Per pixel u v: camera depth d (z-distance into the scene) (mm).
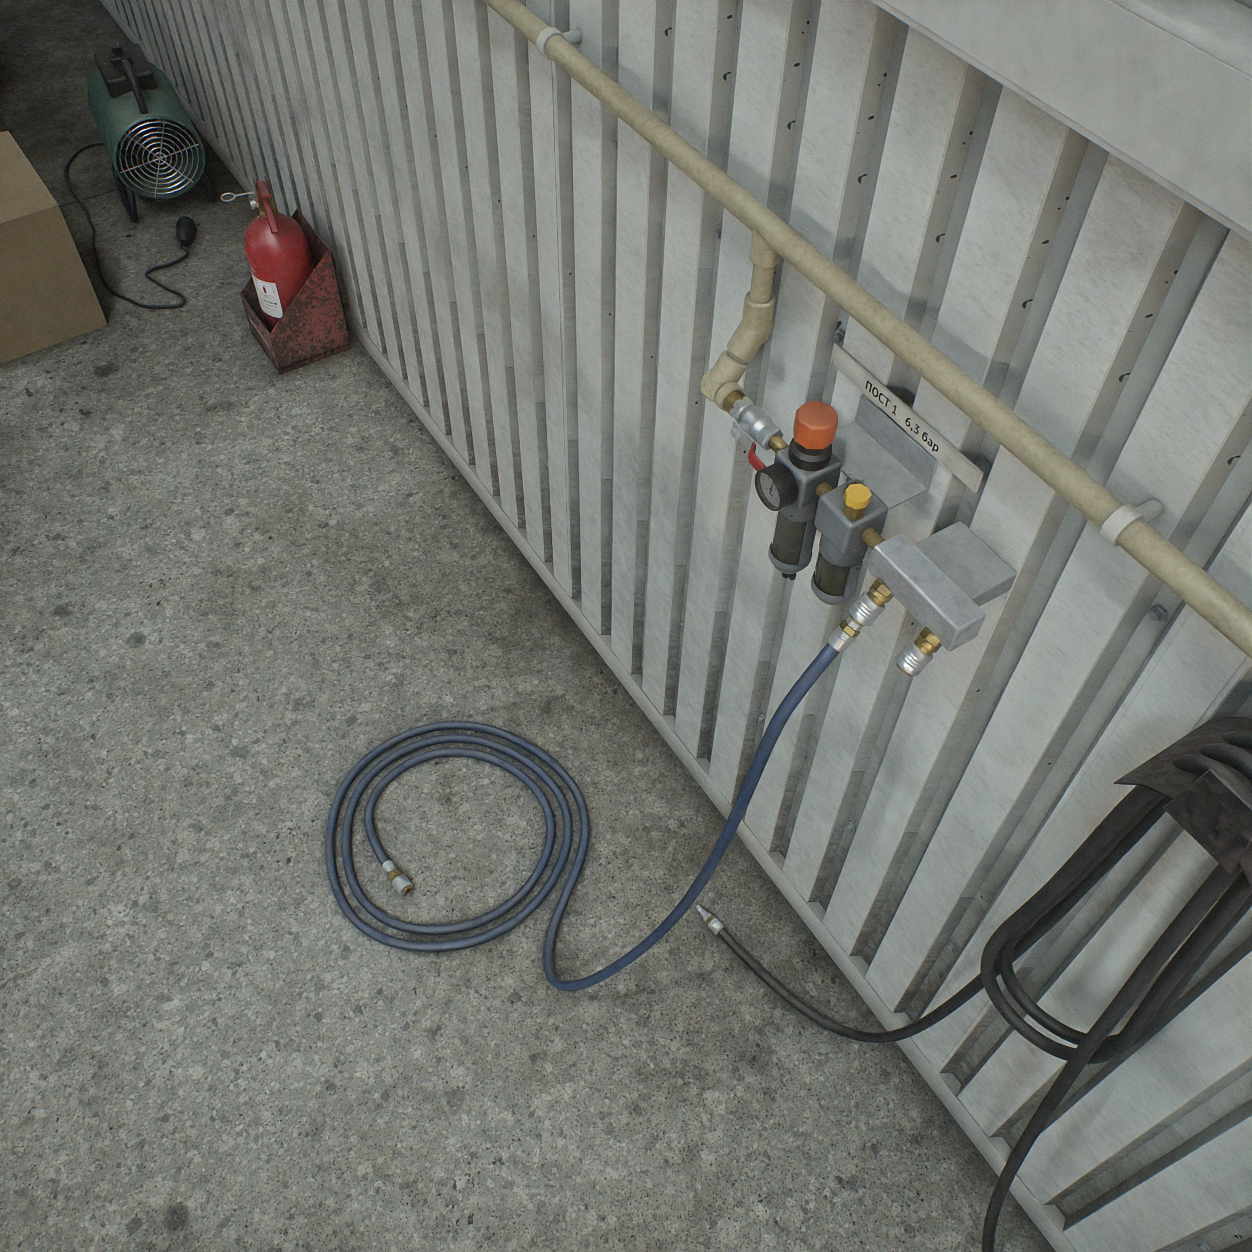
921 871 1433
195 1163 1617
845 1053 1714
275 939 1811
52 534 2304
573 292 1614
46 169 3063
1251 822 763
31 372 2589
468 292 1928
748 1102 1672
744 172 1132
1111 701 1028
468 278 1900
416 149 1854
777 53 1017
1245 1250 1193
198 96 3020
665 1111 1663
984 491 1029
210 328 2684
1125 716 995
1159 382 819
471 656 2137
